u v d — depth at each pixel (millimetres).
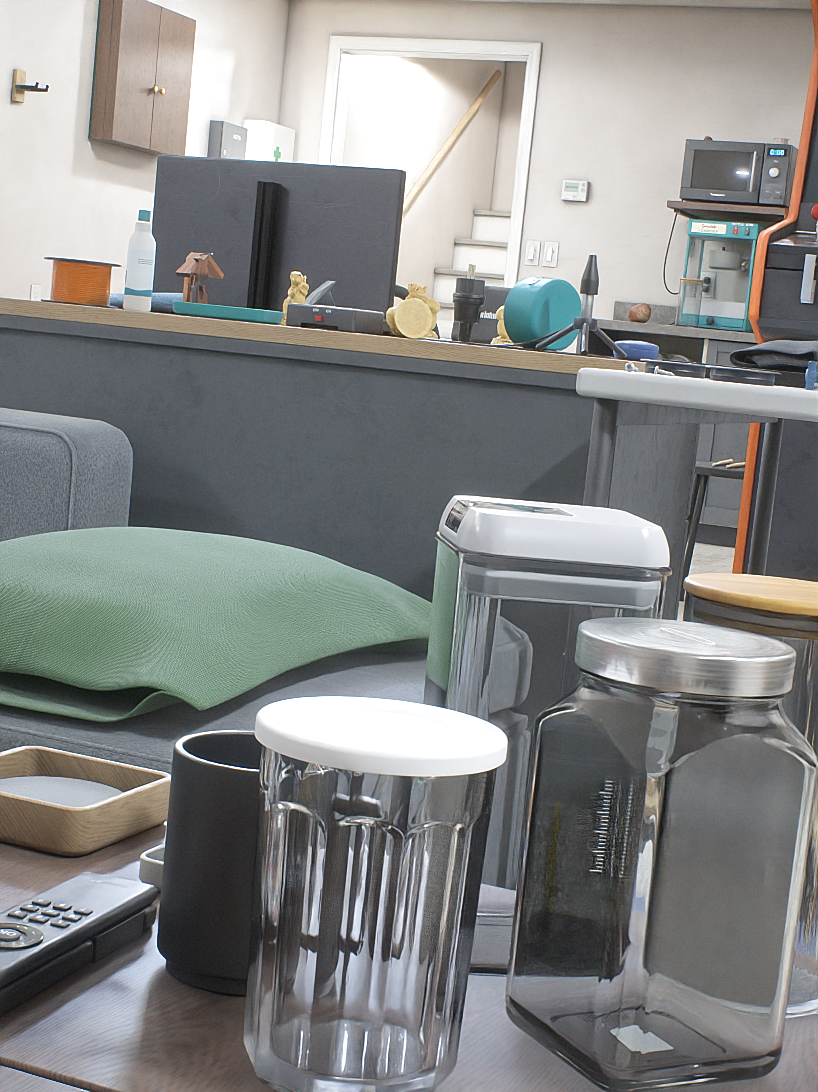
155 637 1491
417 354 2212
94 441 2217
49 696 1510
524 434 2174
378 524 2256
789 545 3750
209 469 2343
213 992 854
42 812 1037
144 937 919
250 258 4113
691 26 8224
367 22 8833
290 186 4062
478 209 10888
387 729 757
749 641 814
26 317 2426
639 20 8314
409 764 711
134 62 7576
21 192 7174
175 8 8027
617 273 8435
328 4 8906
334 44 8890
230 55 8523
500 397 2183
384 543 2255
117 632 1502
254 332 2296
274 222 4063
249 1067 772
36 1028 791
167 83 7834
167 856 865
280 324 2456
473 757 725
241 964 845
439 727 771
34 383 2437
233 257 4130
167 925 862
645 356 2406
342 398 2263
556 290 2283
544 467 2167
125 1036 792
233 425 2325
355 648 1694
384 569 2257
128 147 7772
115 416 2392
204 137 8408
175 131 7947
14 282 7213
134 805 1081
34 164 7228
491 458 2192
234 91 8604
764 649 795
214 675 1459
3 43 6940
